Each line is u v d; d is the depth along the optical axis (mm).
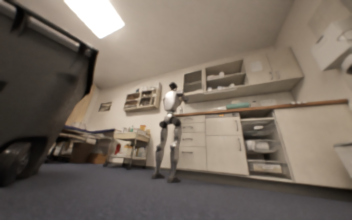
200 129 1436
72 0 1641
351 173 740
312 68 1330
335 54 958
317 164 933
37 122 688
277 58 1671
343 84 1027
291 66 1551
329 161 914
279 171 1037
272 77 1559
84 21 1892
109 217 376
